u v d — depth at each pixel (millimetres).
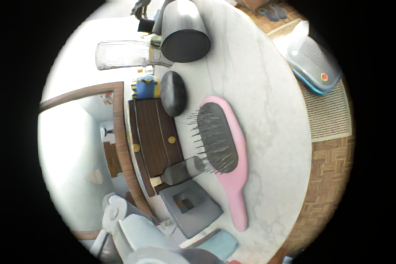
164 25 68
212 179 157
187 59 120
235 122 90
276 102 61
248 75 76
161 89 158
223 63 95
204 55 114
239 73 84
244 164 86
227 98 105
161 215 377
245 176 86
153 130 201
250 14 371
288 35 249
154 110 210
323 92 179
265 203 76
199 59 127
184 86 163
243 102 90
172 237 360
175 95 145
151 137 195
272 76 57
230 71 92
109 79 323
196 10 63
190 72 153
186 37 73
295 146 52
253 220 88
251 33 52
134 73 413
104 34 229
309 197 320
